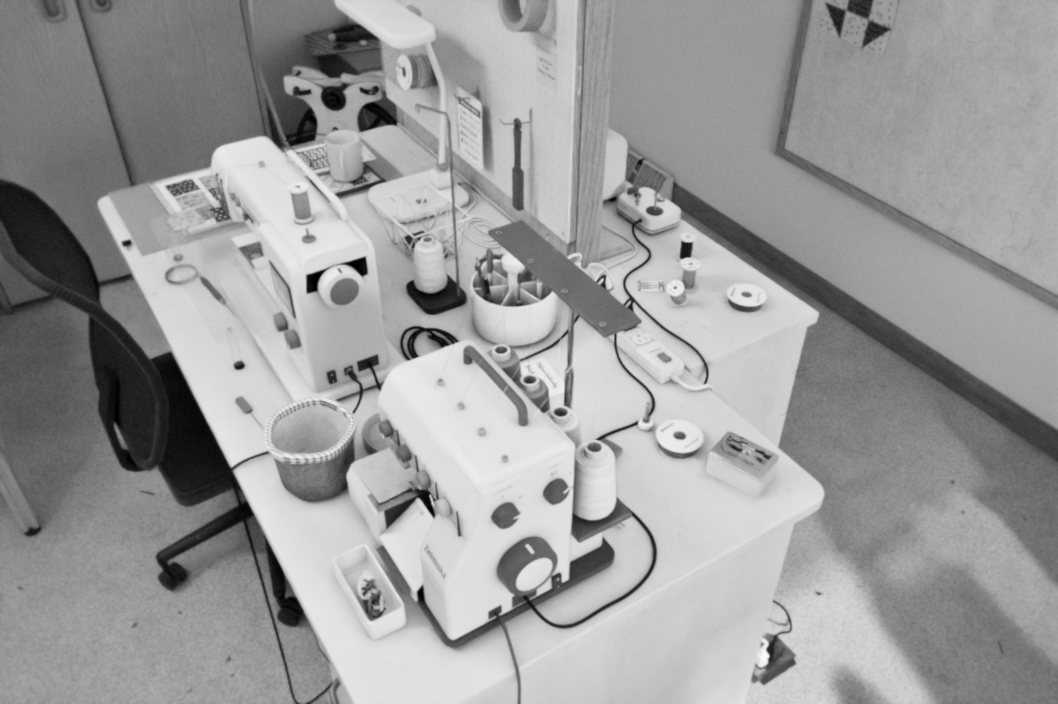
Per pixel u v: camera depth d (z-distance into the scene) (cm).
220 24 282.7
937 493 236.6
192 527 227.0
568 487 107.3
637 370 160.1
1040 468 243.6
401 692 112.0
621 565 127.1
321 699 191.0
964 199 241.3
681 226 198.1
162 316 172.0
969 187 238.9
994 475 241.6
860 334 289.1
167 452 182.7
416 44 169.0
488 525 105.1
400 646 117.0
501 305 159.3
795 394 266.6
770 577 149.9
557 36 157.2
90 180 285.3
